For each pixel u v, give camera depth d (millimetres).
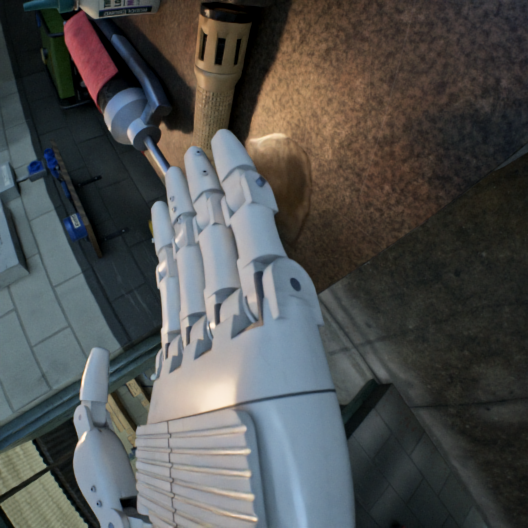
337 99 129
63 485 2095
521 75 64
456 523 1152
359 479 1146
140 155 1526
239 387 55
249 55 156
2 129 1276
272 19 130
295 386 53
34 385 892
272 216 86
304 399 52
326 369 60
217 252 94
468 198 765
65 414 1159
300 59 132
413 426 1361
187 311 100
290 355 57
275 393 51
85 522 1956
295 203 190
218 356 68
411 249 1023
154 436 76
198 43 140
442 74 87
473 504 1238
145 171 1491
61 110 1480
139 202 1398
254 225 80
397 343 1292
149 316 1183
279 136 172
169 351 104
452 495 1230
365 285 1303
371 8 91
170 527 54
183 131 265
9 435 891
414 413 1392
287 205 197
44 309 1028
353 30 103
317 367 58
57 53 1116
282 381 53
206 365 71
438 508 1172
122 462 96
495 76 72
